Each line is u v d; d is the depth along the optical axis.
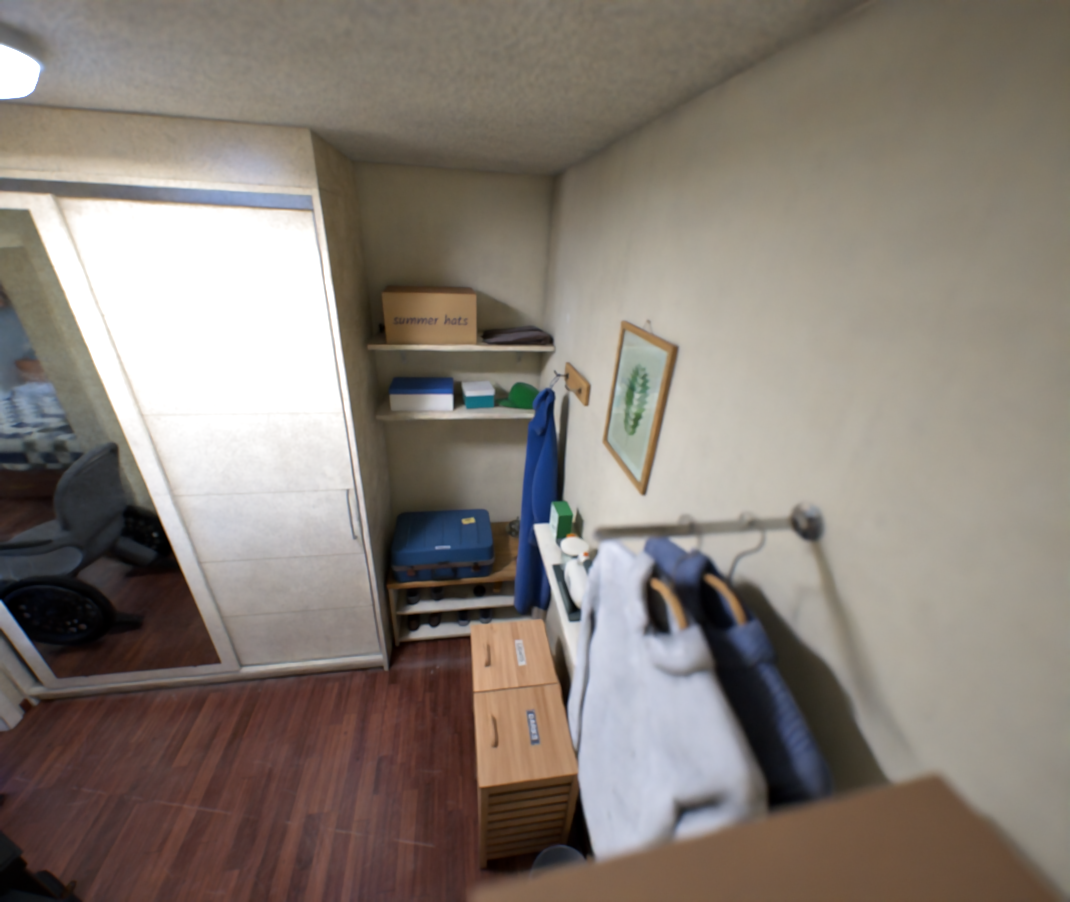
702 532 0.535
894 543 0.456
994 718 0.374
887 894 0.240
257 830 1.665
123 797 1.740
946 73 0.398
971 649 0.389
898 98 0.441
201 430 1.584
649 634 0.626
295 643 2.156
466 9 0.526
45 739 1.920
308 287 1.414
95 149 1.152
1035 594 0.345
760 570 0.658
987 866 0.253
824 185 0.530
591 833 0.913
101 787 1.768
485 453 2.484
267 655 2.167
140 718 2.018
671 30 0.552
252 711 2.071
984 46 0.369
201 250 1.323
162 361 1.455
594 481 1.437
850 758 0.513
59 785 1.767
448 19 0.553
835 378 0.521
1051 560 0.335
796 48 0.567
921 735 0.433
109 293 1.341
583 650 0.925
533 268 2.049
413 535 2.242
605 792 0.866
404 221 1.881
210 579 1.900
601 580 0.816
